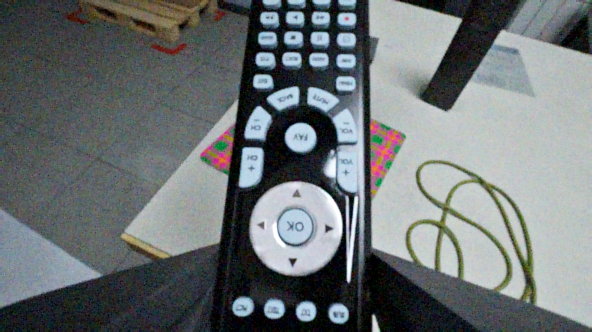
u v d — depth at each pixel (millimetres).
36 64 1832
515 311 54
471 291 63
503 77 538
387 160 395
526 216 365
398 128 438
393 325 80
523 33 1656
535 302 296
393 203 360
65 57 1894
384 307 84
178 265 74
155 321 58
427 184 381
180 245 307
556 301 305
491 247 336
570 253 339
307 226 90
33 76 1766
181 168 364
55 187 1345
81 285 57
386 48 565
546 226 358
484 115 472
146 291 57
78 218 1267
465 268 318
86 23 2138
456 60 410
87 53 1936
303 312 84
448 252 328
